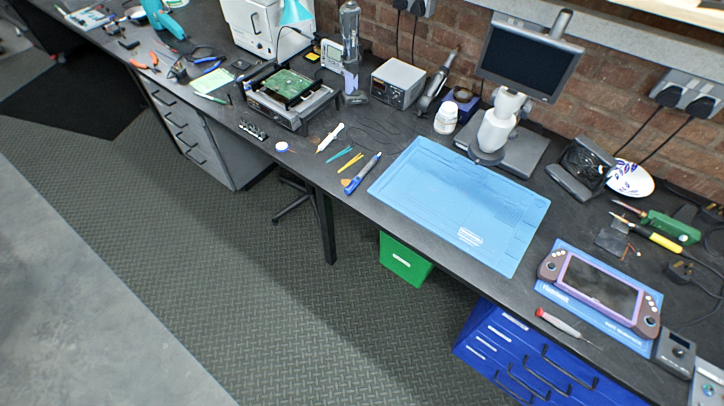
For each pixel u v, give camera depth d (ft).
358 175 3.342
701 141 3.116
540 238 3.024
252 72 3.970
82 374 4.490
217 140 5.131
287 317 4.971
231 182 5.879
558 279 2.695
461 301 5.155
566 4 3.028
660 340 2.448
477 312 4.157
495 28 2.181
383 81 3.894
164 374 4.505
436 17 3.910
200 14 5.336
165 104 4.781
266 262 5.484
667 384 2.349
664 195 3.337
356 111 4.012
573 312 2.620
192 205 6.123
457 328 4.917
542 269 2.744
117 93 7.978
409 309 5.070
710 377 2.347
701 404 2.255
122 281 5.258
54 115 7.487
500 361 3.757
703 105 2.754
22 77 8.288
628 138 3.481
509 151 3.524
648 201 3.290
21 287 5.175
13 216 5.926
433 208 3.187
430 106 3.883
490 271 2.828
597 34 2.970
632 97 3.230
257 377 4.500
